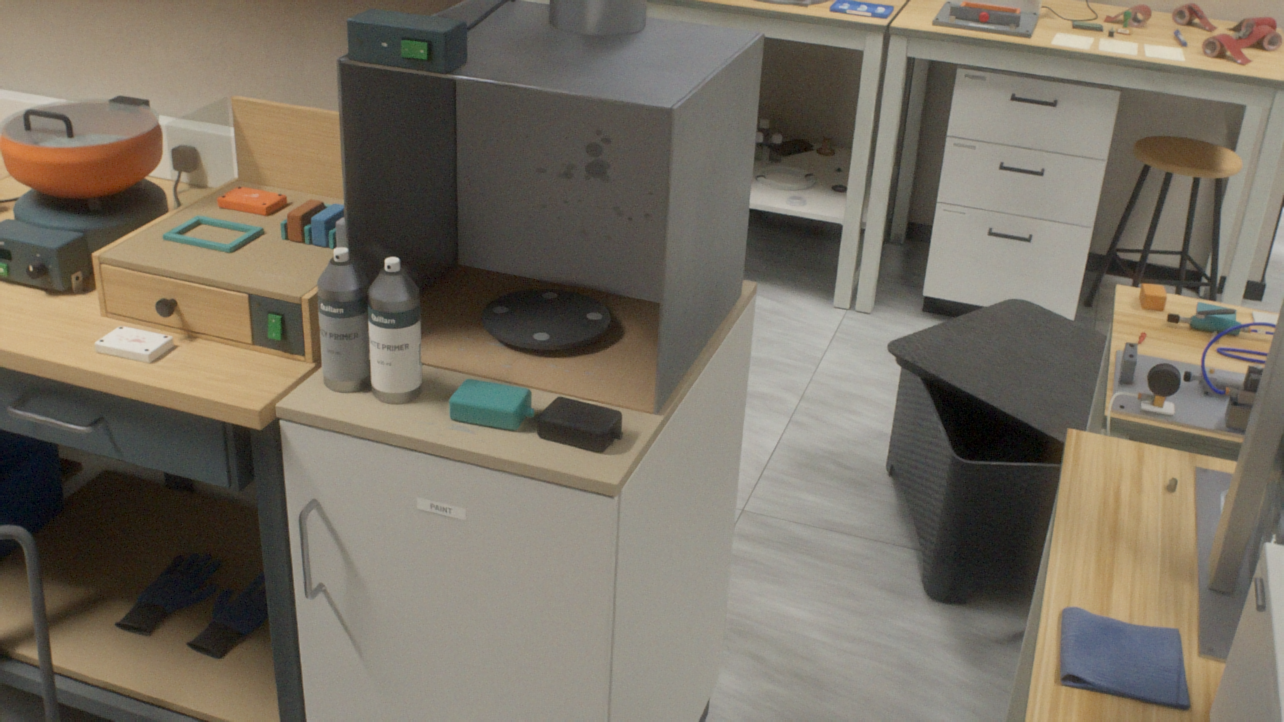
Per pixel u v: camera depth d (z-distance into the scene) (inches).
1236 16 164.70
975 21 153.57
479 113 82.42
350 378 71.86
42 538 104.41
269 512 75.08
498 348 77.32
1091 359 124.82
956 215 160.61
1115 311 95.96
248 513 108.89
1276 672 48.30
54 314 78.78
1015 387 119.20
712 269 77.10
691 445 78.84
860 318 167.08
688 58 72.14
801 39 156.80
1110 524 73.13
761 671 108.01
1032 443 134.97
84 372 73.38
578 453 68.00
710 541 89.35
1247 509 65.32
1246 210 147.92
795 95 187.73
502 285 84.91
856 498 131.08
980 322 130.81
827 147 184.42
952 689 107.07
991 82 152.73
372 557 73.19
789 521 127.06
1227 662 58.16
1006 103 153.15
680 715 91.24
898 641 112.10
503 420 69.28
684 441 77.01
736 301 84.59
